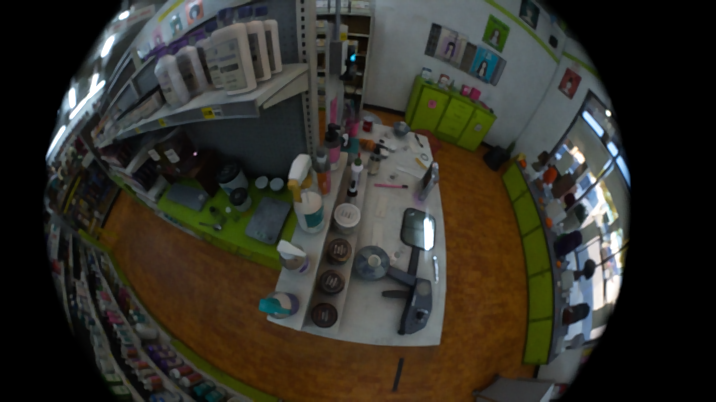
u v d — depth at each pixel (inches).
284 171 33.41
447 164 87.06
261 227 28.60
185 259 52.38
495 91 65.86
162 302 39.95
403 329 17.03
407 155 35.22
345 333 17.87
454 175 82.63
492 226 65.83
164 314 37.39
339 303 17.50
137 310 28.12
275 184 31.84
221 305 45.59
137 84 12.65
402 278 20.42
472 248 59.89
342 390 33.20
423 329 17.71
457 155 93.18
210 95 10.23
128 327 15.23
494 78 58.68
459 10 32.65
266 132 25.24
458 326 43.11
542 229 44.99
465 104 71.79
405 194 29.46
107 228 49.48
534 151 64.97
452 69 69.55
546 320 23.09
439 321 18.10
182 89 8.96
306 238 18.47
